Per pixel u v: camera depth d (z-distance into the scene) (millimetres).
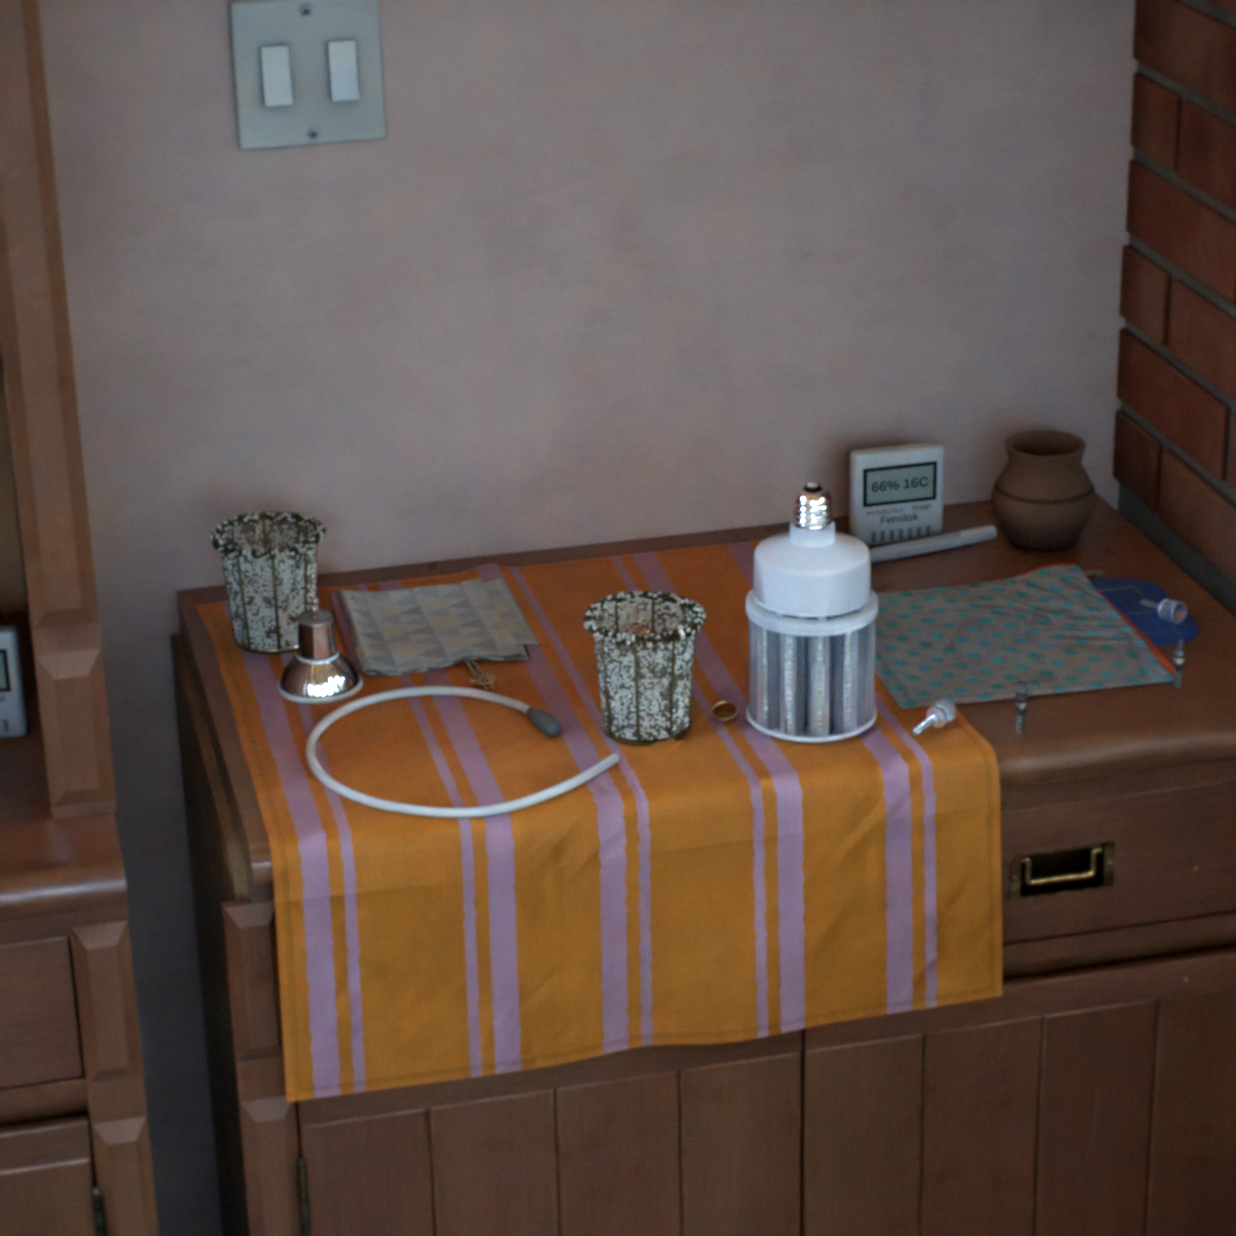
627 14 2372
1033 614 2372
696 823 2115
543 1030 2148
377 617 2381
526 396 2475
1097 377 2594
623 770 2142
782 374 2523
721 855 2128
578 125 2397
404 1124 2186
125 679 2487
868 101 2448
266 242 2373
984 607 2386
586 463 2511
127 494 2426
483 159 2389
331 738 2200
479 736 2198
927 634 2346
